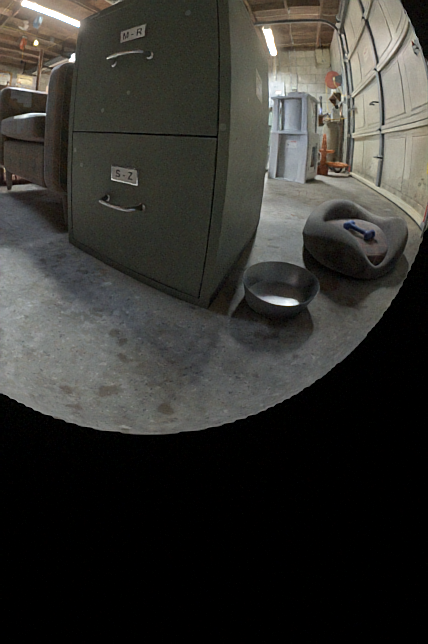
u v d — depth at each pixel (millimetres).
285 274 443
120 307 386
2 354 187
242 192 496
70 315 341
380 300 192
